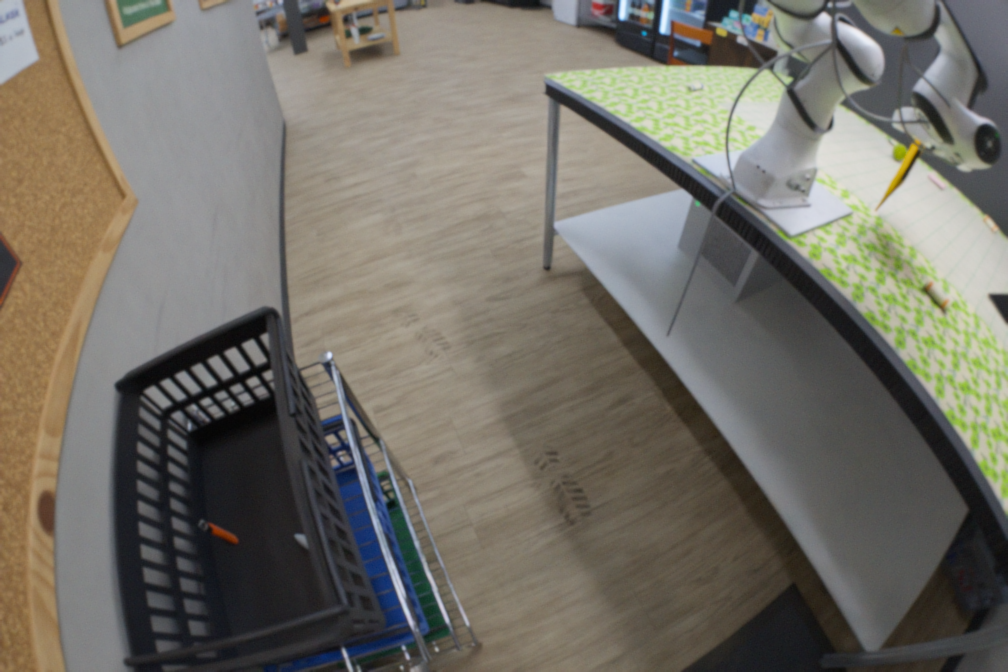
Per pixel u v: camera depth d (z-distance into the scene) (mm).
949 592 845
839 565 838
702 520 1173
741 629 944
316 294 1778
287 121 3187
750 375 1225
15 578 136
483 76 3564
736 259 1322
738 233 738
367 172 2430
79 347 348
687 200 1808
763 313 1384
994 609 645
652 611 1015
